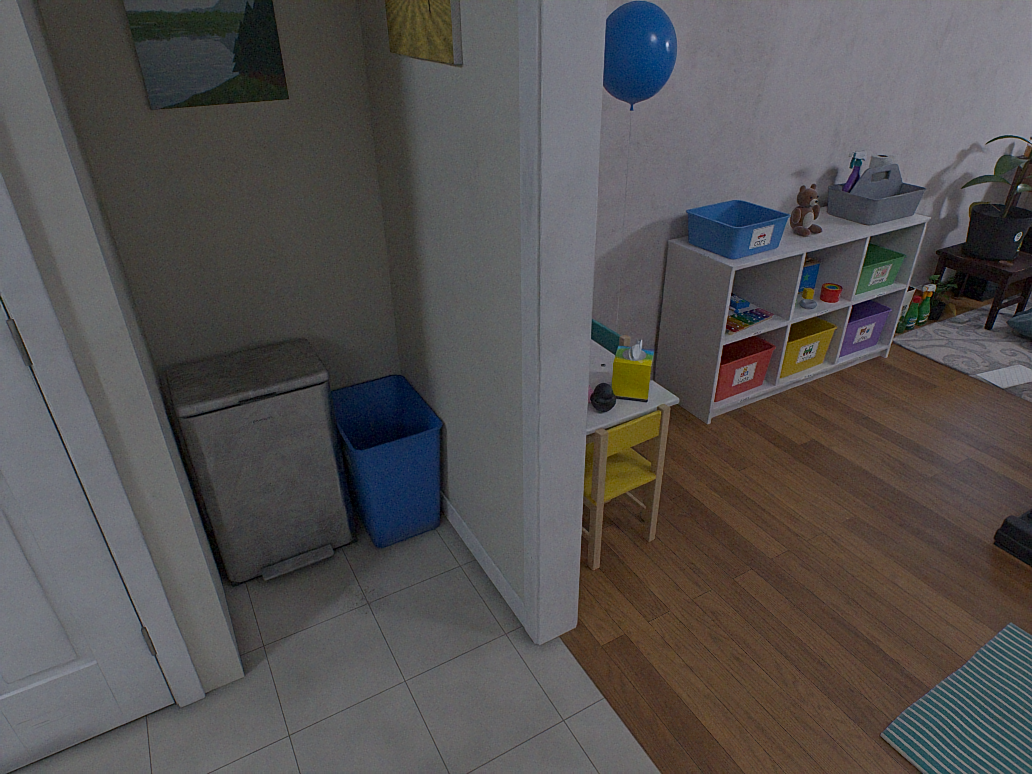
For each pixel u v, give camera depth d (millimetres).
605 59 1930
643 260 2759
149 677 1668
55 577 1438
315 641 1913
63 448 1331
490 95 1332
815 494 2442
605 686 1780
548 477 1605
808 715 1703
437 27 1412
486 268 1557
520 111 1229
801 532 2273
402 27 1569
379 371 2373
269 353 2010
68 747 1651
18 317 1183
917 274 3838
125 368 1323
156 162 1765
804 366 3069
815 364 3109
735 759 1608
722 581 2090
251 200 1920
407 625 1958
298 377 1888
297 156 1929
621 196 2561
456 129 1506
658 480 2116
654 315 2931
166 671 1666
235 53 1728
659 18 1876
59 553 1420
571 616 1908
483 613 1992
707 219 2557
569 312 1413
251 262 1995
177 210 1838
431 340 2031
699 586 2073
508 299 1499
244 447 1895
